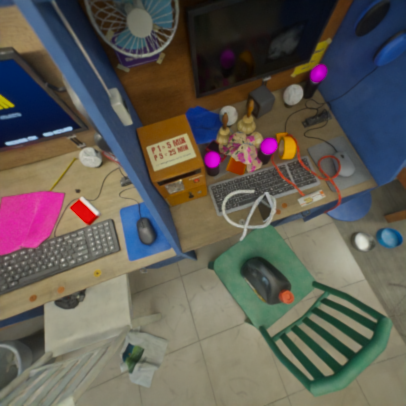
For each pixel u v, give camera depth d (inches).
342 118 37.84
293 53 30.34
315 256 60.57
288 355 54.16
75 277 32.48
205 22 22.80
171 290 58.83
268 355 54.21
